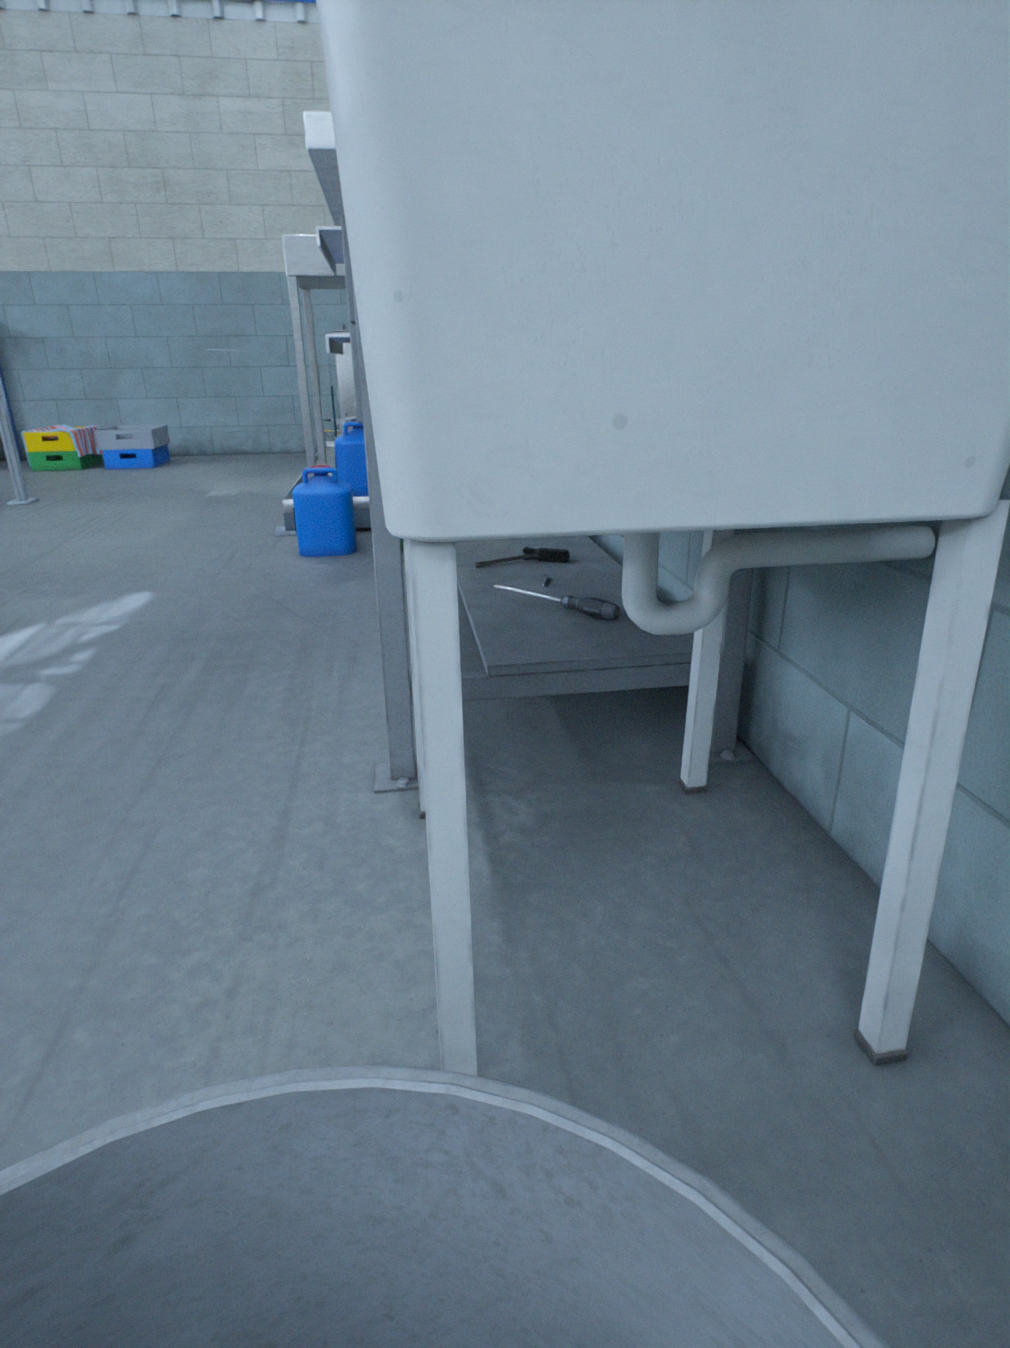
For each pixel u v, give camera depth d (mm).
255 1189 250
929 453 530
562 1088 721
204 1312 257
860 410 510
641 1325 233
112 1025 795
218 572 2503
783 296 473
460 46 398
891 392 508
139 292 5226
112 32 4719
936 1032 775
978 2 425
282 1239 258
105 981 852
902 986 714
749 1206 619
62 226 5030
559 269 448
